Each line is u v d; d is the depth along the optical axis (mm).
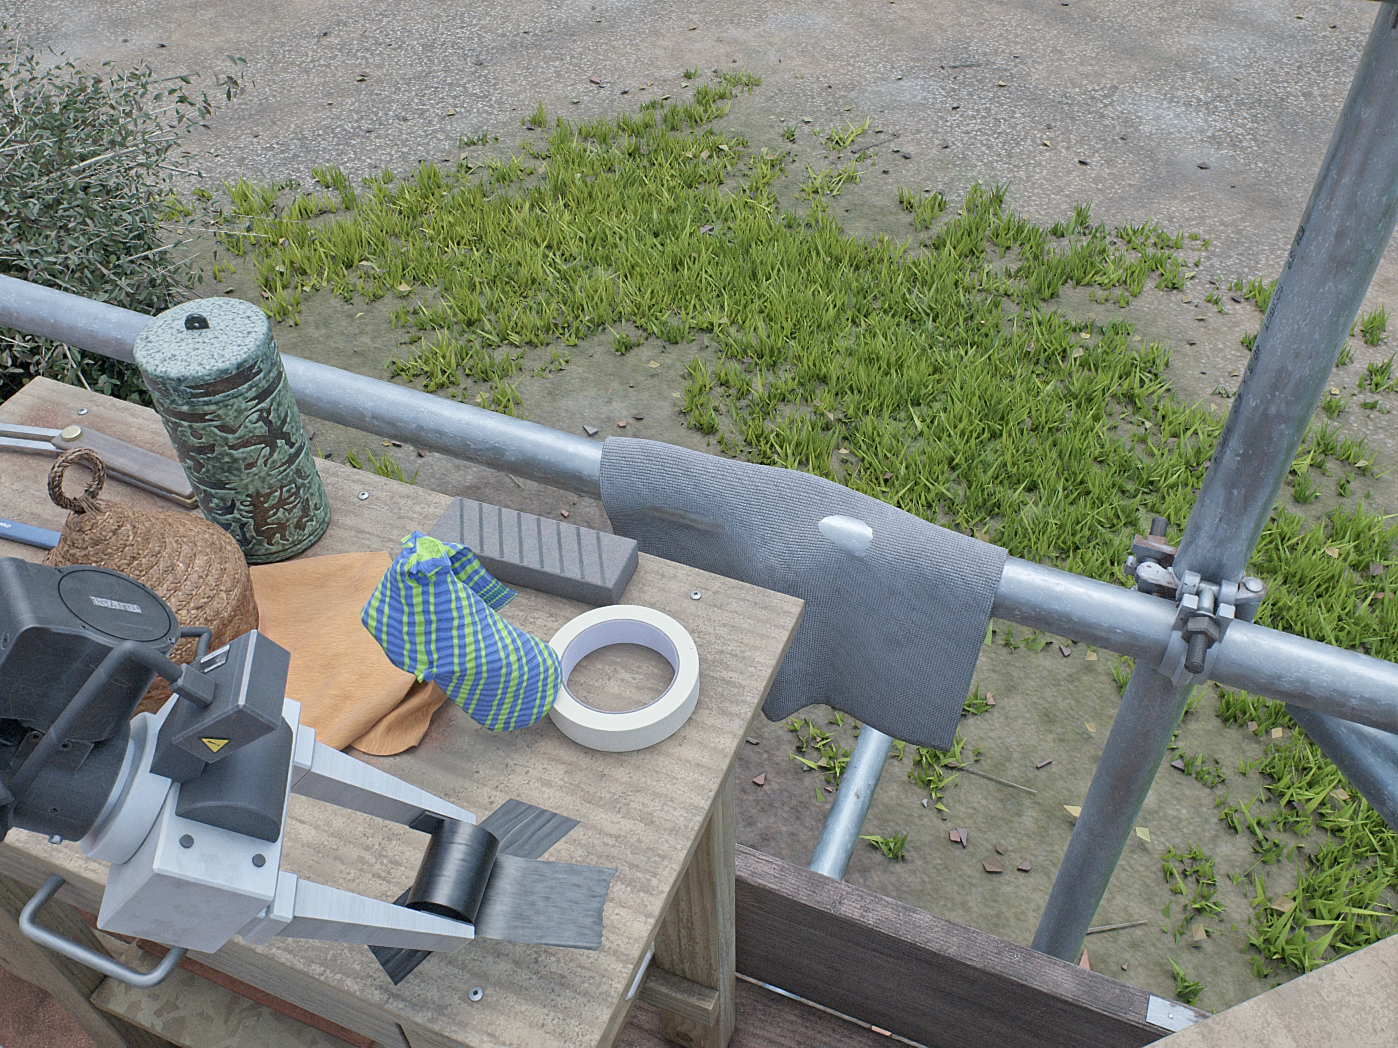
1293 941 3993
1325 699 854
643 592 895
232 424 827
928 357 6126
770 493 958
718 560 1024
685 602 887
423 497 970
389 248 7008
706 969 1192
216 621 778
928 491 5533
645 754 797
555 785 782
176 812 546
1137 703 1019
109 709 523
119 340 1141
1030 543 5270
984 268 6600
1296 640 867
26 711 506
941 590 928
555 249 6941
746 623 872
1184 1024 1136
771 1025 1372
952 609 934
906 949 1216
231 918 562
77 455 724
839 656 1033
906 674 1003
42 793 528
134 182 4457
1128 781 1084
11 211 4294
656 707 793
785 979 1373
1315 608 4902
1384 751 883
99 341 1151
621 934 711
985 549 925
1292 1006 572
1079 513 5306
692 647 827
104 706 520
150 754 552
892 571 937
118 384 5050
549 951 705
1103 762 1101
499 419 1041
